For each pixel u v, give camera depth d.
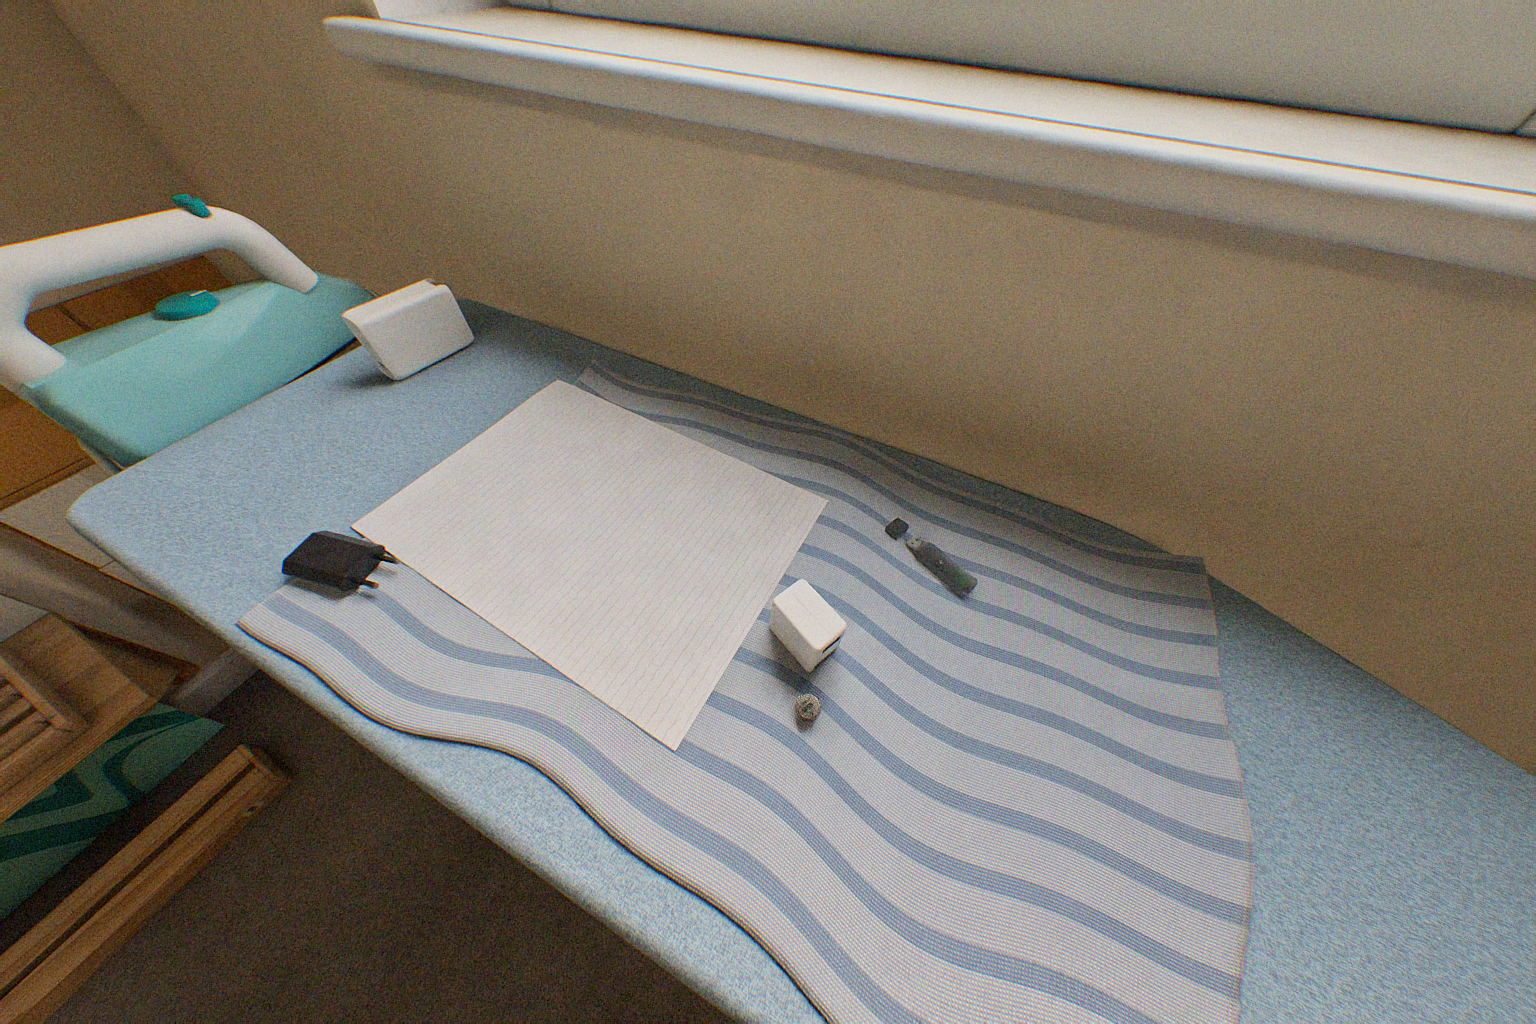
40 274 0.320
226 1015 0.759
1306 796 0.248
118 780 0.901
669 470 0.375
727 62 0.333
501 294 0.596
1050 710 0.269
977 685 0.277
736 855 0.221
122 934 0.796
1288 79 0.301
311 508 0.340
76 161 0.652
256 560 0.311
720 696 0.267
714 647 0.285
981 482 0.383
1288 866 0.228
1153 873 0.223
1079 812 0.238
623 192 0.414
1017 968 0.201
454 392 0.428
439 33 0.363
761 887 0.214
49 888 0.847
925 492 0.371
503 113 0.412
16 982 0.749
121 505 0.335
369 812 0.937
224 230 0.388
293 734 1.020
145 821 0.914
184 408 0.382
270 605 0.290
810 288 0.398
